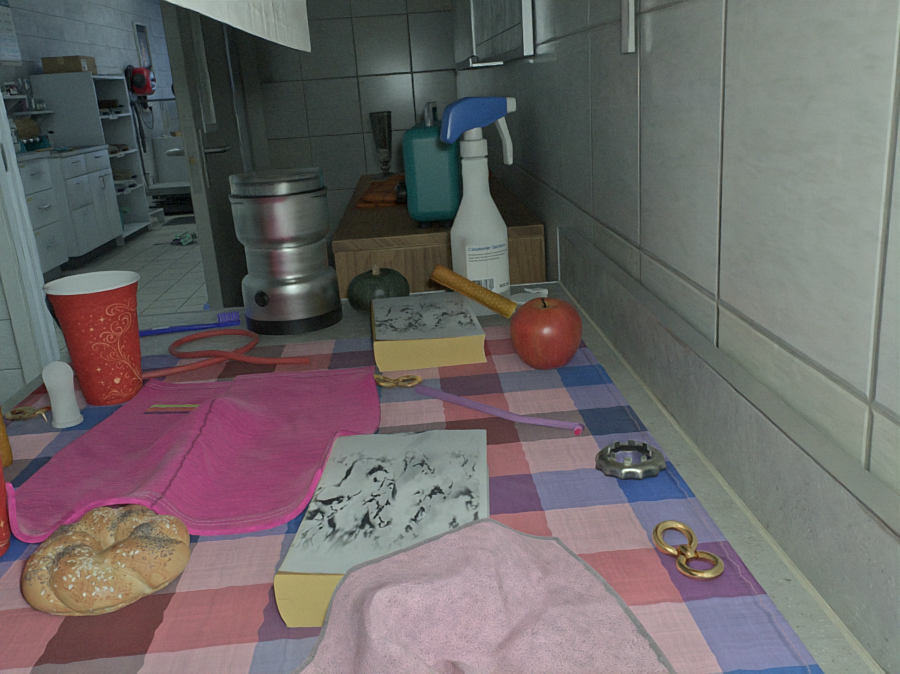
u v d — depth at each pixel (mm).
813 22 426
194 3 225
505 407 700
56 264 6084
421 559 427
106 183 7114
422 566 420
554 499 542
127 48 9634
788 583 442
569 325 749
